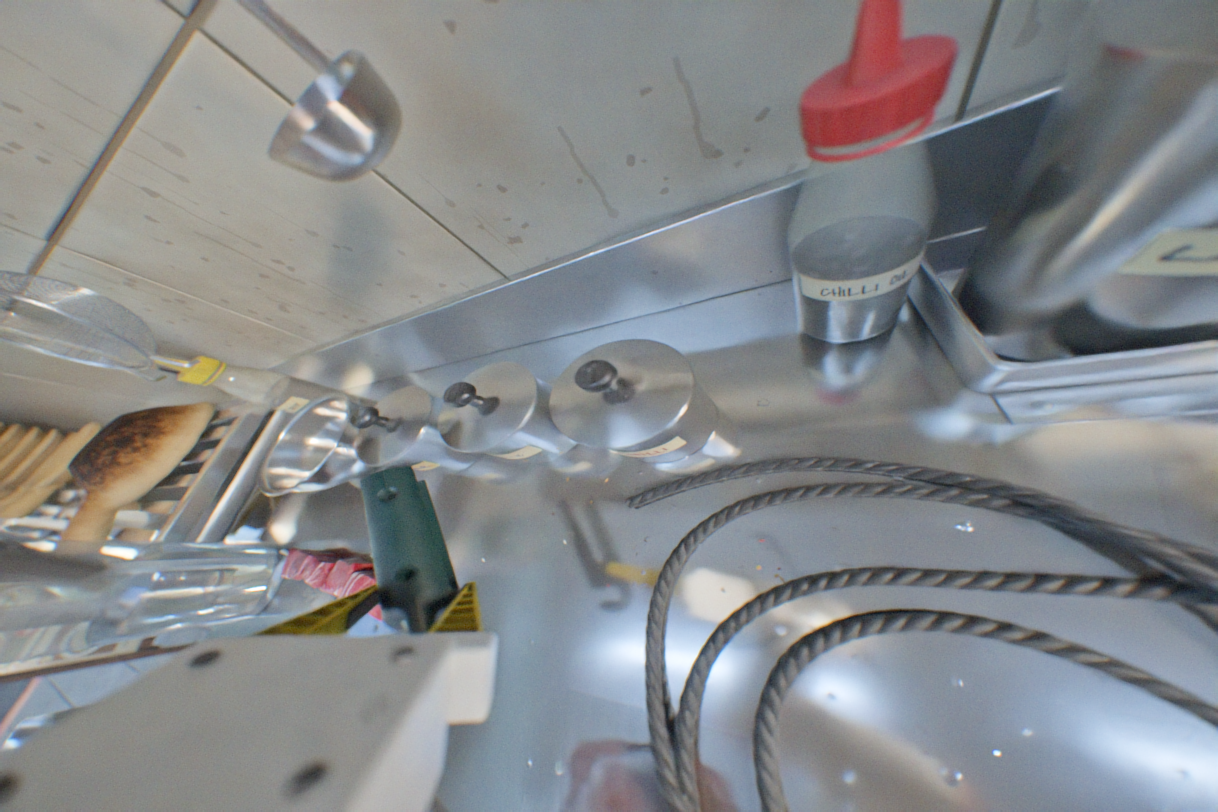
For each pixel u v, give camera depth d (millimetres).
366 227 270
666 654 198
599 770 186
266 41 166
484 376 281
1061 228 127
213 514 500
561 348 376
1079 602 144
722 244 255
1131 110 95
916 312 231
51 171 234
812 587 178
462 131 202
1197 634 129
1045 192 125
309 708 82
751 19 154
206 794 62
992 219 160
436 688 98
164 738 73
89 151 220
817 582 178
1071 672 137
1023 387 179
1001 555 160
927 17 152
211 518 497
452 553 302
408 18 157
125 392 667
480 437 248
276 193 244
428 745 94
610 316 348
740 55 166
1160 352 144
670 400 194
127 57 174
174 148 216
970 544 167
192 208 258
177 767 67
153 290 357
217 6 155
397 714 81
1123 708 128
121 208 260
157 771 66
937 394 203
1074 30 154
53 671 1472
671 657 196
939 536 173
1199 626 130
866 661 163
